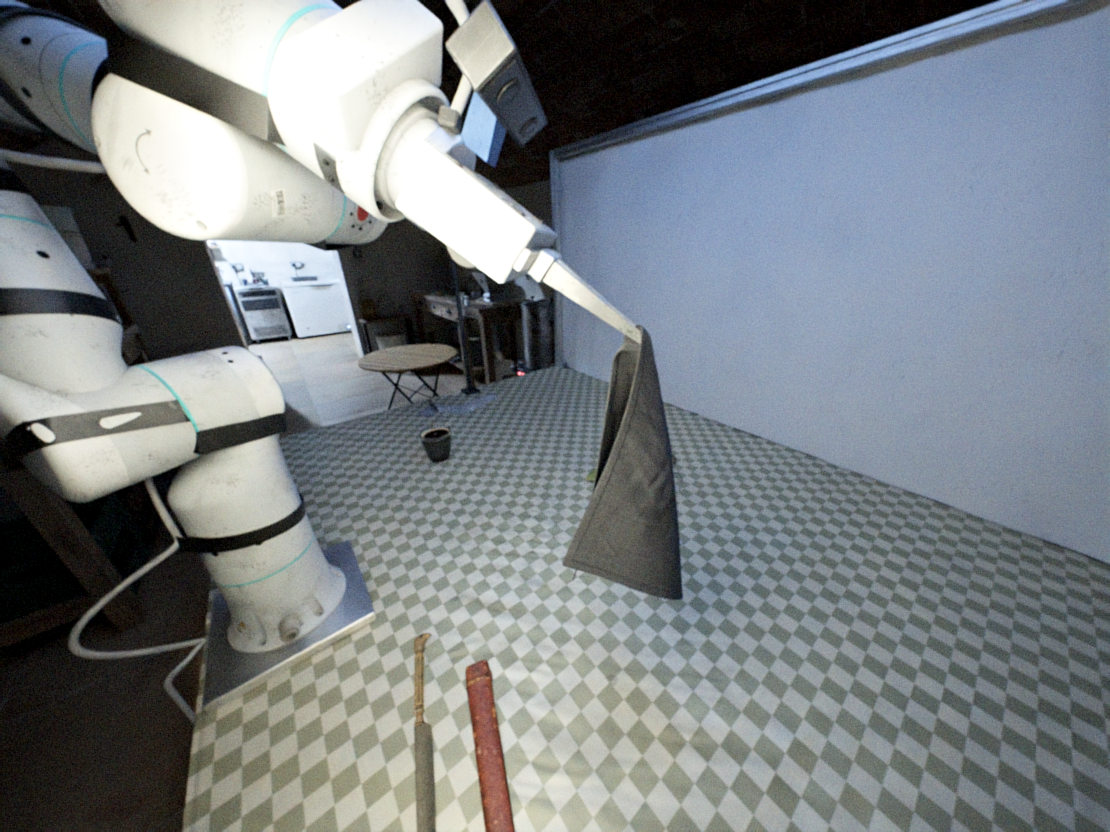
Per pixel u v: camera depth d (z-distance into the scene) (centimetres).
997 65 61.2
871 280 81.5
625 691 48.8
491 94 20.6
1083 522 67.5
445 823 37.9
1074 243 60.3
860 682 49.3
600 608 60.0
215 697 47.4
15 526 141.4
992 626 56.0
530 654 53.4
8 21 30.5
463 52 18.9
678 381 130.2
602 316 28.3
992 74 61.8
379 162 23.7
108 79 22.4
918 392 80.3
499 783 39.6
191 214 25.0
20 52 30.4
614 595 62.2
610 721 45.8
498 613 59.5
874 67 72.4
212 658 52.0
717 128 97.6
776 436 107.6
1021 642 53.7
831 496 85.2
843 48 118.6
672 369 130.8
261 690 49.7
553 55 166.0
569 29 150.0
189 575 157.4
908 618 57.5
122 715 110.0
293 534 52.4
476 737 43.3
